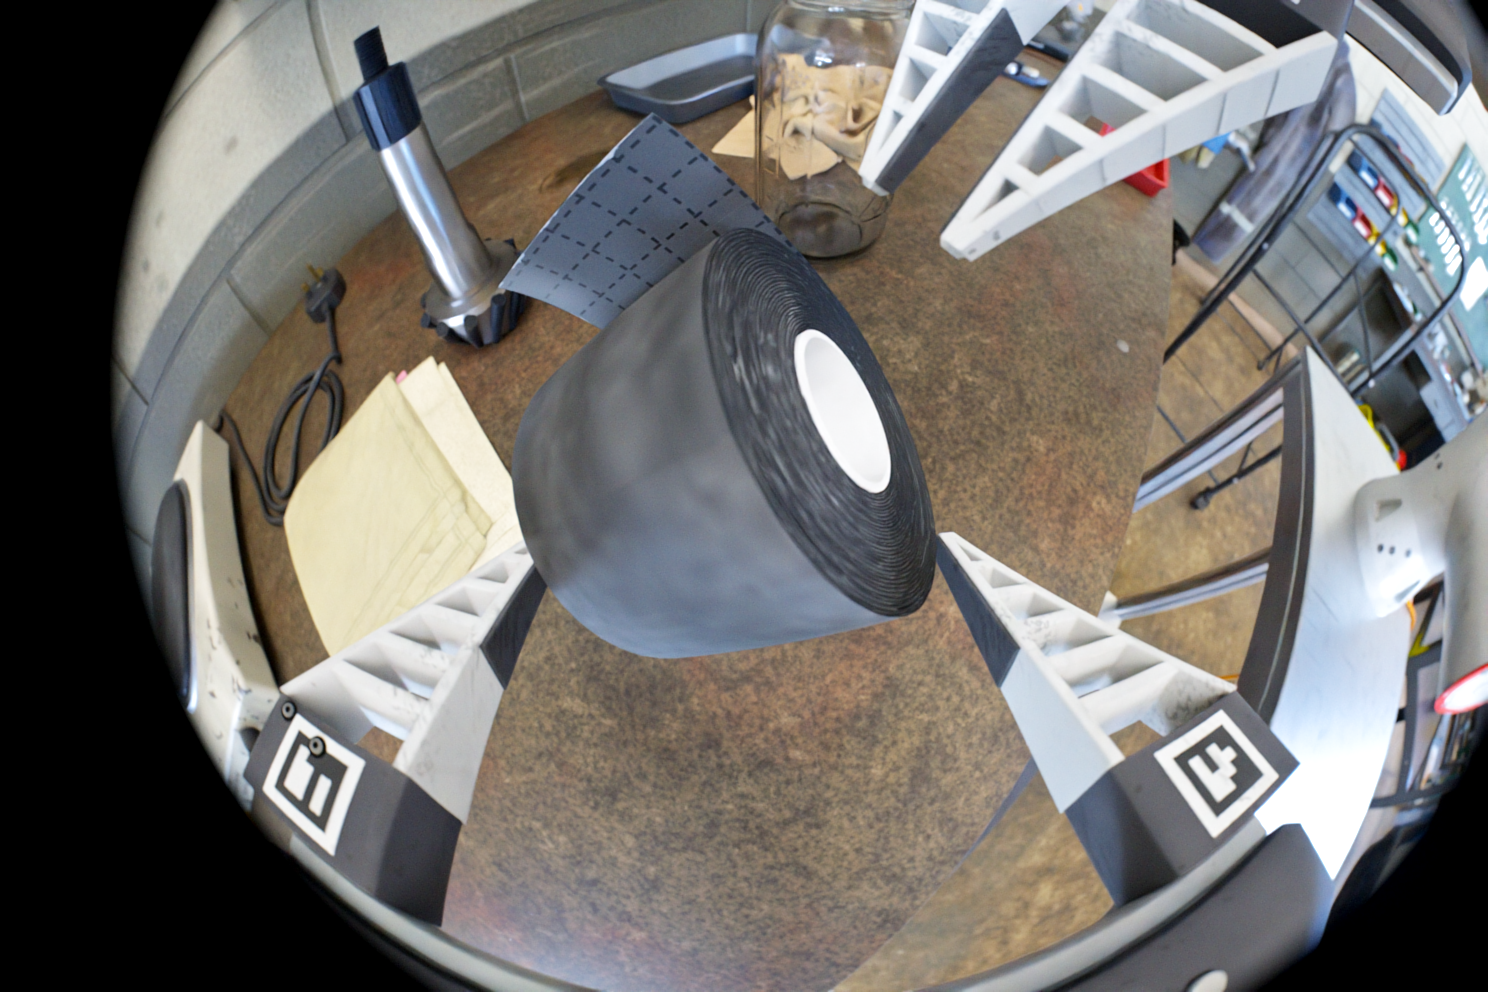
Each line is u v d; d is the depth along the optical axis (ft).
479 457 0.606
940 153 1.345
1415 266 3.115
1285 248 5.388
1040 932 1.500
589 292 0.340
